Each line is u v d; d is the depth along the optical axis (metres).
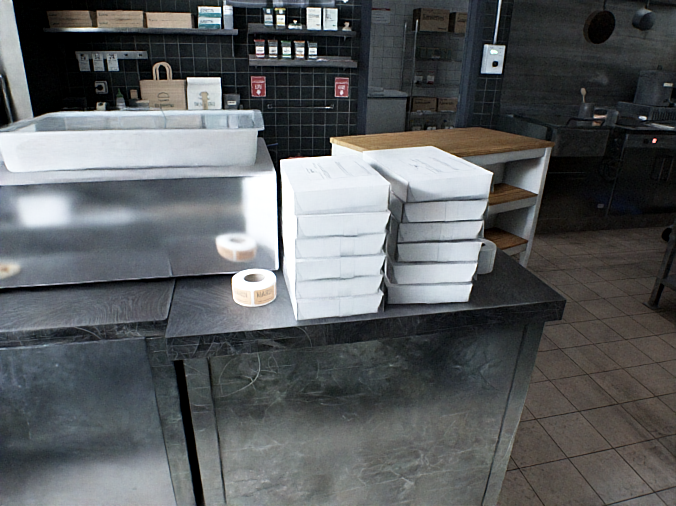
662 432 1.803
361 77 3.696
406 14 6.758
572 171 3.641
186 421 1.005
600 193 3.786
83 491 0.972
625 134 3.611
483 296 0.961
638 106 4.033
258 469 1.002
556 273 3.170
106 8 3.132
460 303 0.932
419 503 1.171
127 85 3.360
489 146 2.563
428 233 0.890
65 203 0.862
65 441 0.911
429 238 0.895
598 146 3.536
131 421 0.925
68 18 2.889
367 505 1.129
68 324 0.818
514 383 1.057
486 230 3.177
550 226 3.876
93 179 0.857
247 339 0.830
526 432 1.805
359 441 1.032
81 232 0.890
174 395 0.922
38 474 0.930
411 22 6.819
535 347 1.025
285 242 0.946
